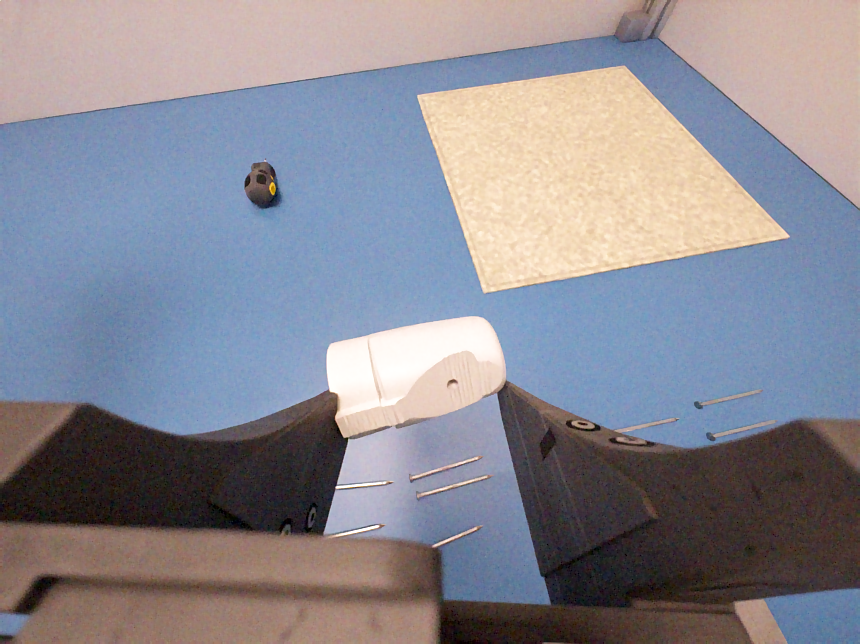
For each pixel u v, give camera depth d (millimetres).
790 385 312
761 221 403
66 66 528
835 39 403
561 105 534
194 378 339
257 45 552
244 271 403
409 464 292
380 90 584
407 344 121
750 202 418
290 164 497
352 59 597
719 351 331
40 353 360
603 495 63
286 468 78
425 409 122
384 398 116
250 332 362
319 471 101
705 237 394
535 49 631
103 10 481
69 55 517
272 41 551
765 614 230
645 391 315
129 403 329
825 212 411
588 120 512
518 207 430
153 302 386
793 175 443
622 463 58
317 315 369
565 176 454
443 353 118
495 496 278
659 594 53
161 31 513
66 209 469
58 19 480
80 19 484
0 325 380
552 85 562
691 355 330
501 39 615
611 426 301
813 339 333
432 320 360
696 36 563
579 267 381
